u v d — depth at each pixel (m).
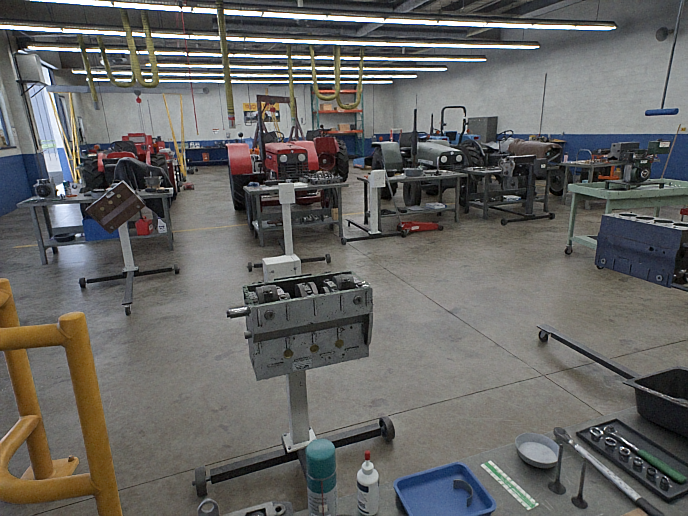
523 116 15.106
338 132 22.236
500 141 11.420
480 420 2.590
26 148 11.270
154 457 2.390
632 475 1.099
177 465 2.326
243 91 21.266
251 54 12.559
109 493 1.751
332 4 9.185
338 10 8.526
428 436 2.470
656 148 4.974
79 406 1.632
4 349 1.540
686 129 10.423
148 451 2.436
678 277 2.379
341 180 6.796
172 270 5.363
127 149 9.823
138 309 4.366
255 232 7.011
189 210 9.661
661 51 10.748
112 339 3.756
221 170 18.853
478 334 3.625
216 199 11.073
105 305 4.497
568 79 13.253
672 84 10.597
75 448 2.487
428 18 9.087
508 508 1.017
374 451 2.370
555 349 3.360
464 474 1.099
